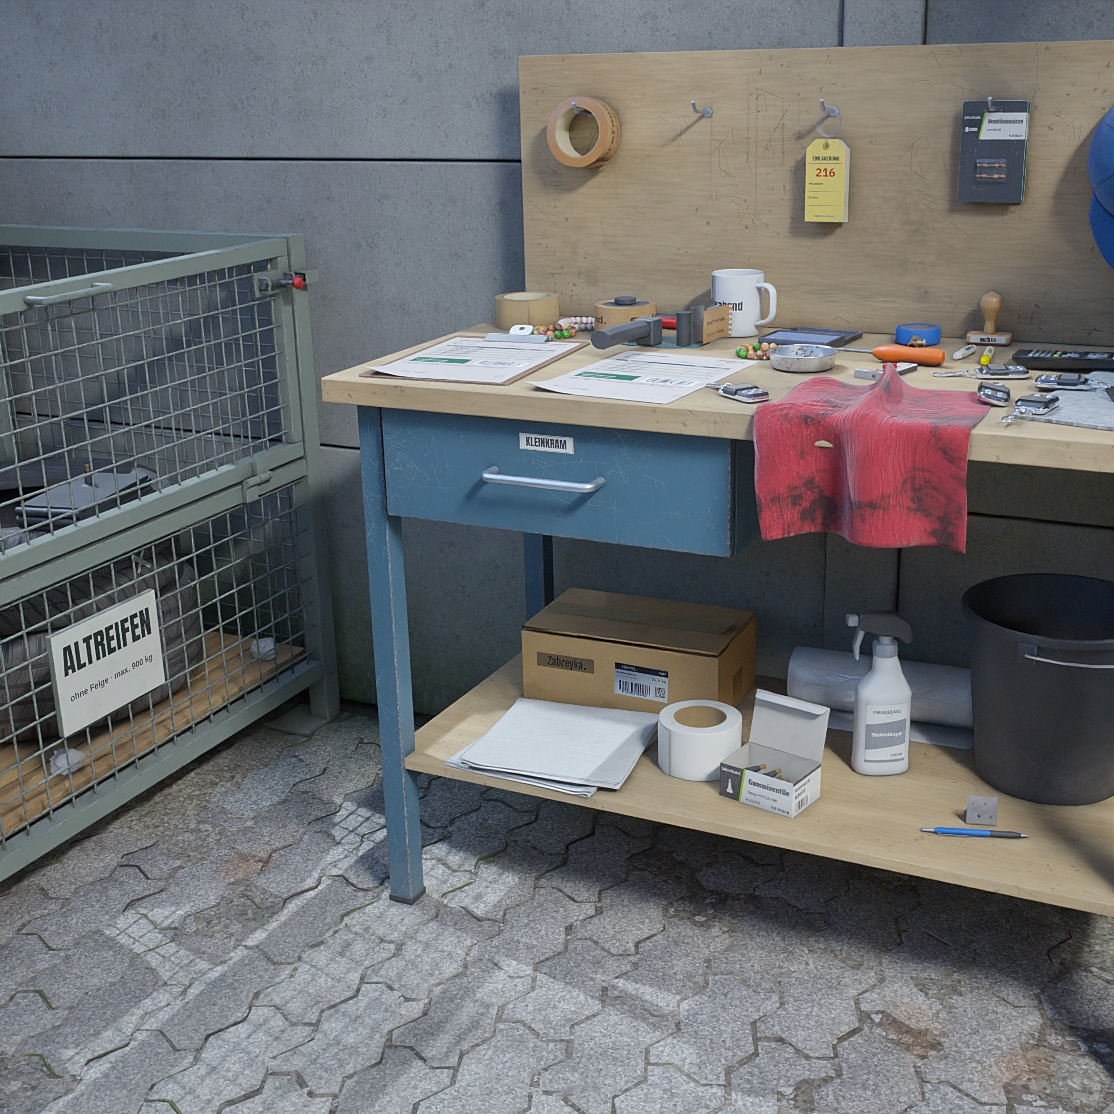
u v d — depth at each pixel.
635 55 2.354
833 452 1.806
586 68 2.396
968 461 2.392
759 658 2.664
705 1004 2.114
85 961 2.255
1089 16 2.126
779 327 2.382
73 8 2.906
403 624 2.255
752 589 2.629
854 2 2.244
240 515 3.015
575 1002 2.126
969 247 2.216
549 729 2.358
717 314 2.268
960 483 1.741
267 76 2.757
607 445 1.966
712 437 1.896
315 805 2.708
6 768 2.529
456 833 2.598
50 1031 2.093
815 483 1.832
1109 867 1.948
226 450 3.065
